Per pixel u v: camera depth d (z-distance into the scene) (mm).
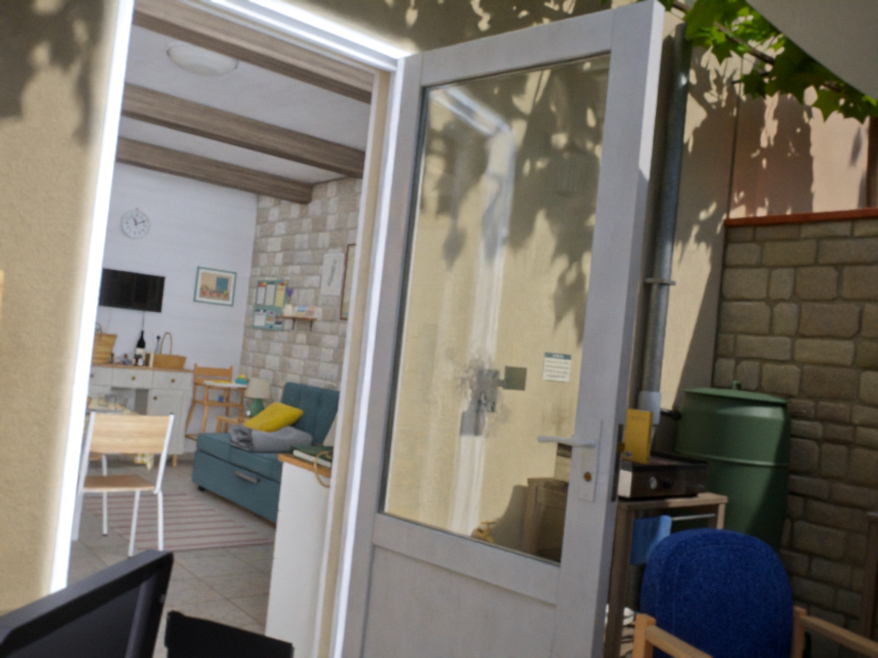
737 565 1896
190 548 4320
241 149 5752
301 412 6099
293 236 6919
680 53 3268
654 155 3309
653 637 1690
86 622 1332
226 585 3773
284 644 1502
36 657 1204
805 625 1919
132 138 5752
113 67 1910
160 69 4128
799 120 4132
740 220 3601
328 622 2585
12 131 1780
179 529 4703
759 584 1909
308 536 2939
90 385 6269
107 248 6681
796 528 3287
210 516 5116
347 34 2327
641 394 3242
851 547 3115
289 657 1500
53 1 1821
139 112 4449
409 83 2382
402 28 2457
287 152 5052
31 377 1828
